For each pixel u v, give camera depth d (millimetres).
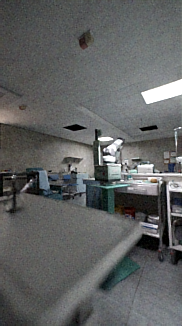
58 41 1369
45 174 3781
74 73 1814
